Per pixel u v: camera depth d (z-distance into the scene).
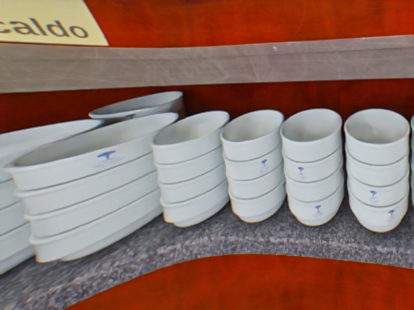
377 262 0.419
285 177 0.465
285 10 0.377
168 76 0.433
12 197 0.522
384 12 0.355
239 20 0.392
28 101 0.839
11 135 0.596
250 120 0.540
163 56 0.422
